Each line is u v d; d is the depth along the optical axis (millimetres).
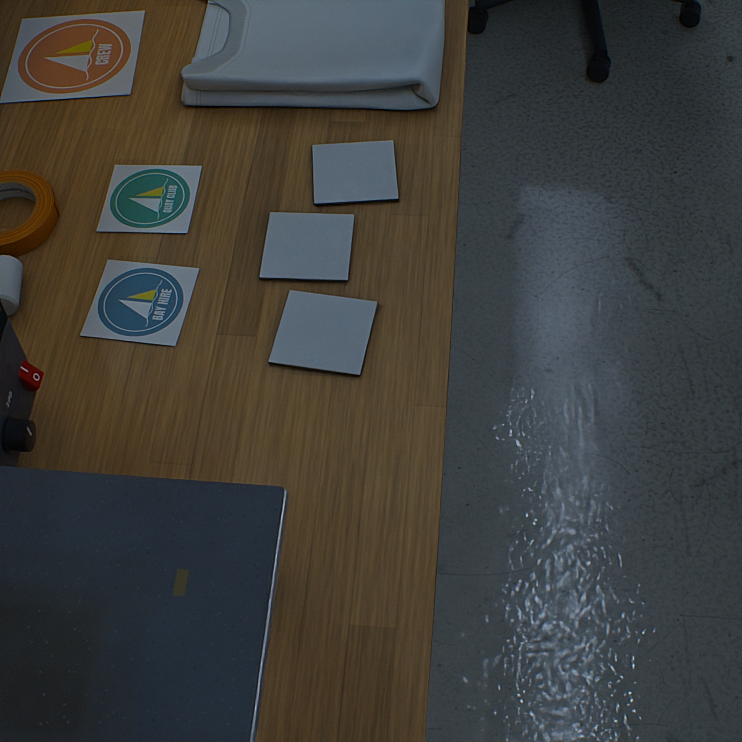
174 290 1240
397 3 1479
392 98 1380
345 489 1099
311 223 1281
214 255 1267
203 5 1518
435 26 1435
